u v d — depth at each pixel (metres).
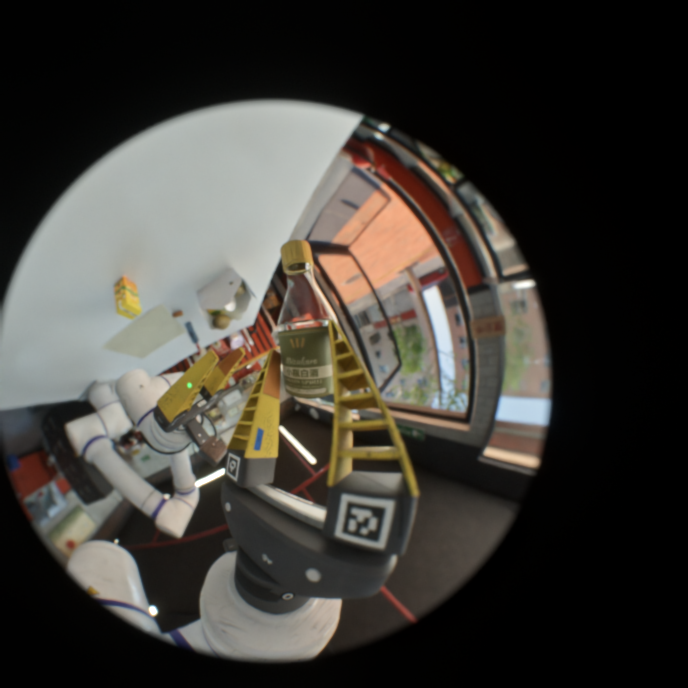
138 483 0.300
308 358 0.094
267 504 0.061
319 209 0.624
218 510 1.612
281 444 2.886
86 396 0.319
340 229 0.929
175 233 0.151
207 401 0.208
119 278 0.148
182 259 0.232
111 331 0.250
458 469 0.386
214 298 0.383
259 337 1.502
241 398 3.693
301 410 3.910
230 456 0.091
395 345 1.622
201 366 0.113
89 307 0.129
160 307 0.342
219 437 3.516
